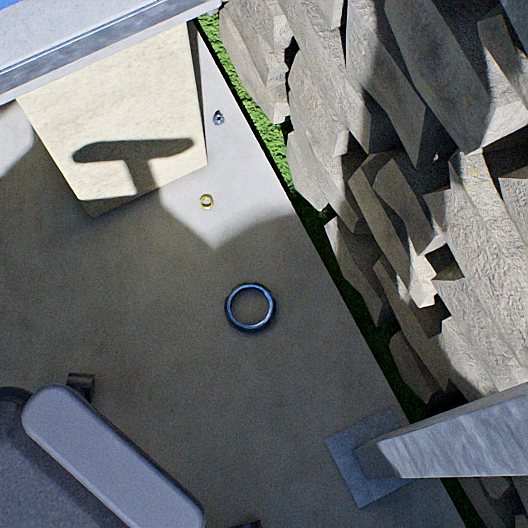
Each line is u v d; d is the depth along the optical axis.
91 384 1.665
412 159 1.150
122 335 1.741
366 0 1.095
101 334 1.741
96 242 1.785
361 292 1.672
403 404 1.747
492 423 0.711
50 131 1.362
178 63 1.355
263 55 1.592
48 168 1.821
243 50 1.736
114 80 1.309
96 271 1.771
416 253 1.320
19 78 1.057
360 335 1.739
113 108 1.390
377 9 1.086
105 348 1.735
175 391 1.715
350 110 1.267
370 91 1.194
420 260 1.363
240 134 1.837
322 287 1.762
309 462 1.683
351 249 1.642
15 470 1.189
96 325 1.745
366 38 1.110
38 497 1.181
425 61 0.940
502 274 1.023
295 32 1.326
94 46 1.070
